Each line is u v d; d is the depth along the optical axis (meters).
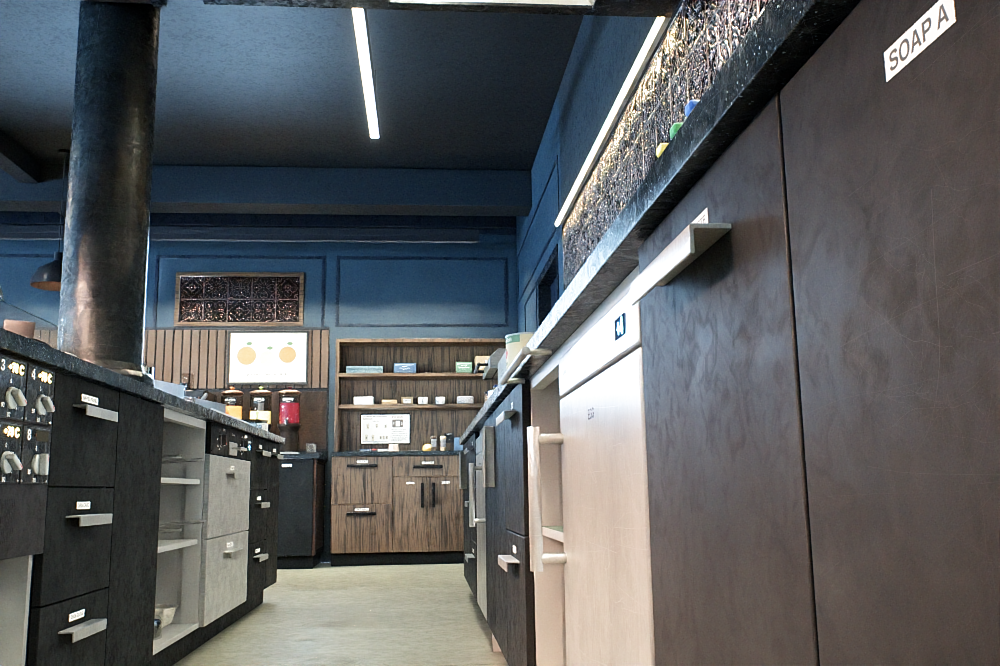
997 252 0.388
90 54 2.713
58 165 7.105
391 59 5.483
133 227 2.678
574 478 1.476
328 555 7.973
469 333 8.406
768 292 0.644
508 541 2.581
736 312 0.709
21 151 6.762
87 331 2.569
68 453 2.115
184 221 8.329
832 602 0.544
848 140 0.523
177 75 5.650
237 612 4.404
